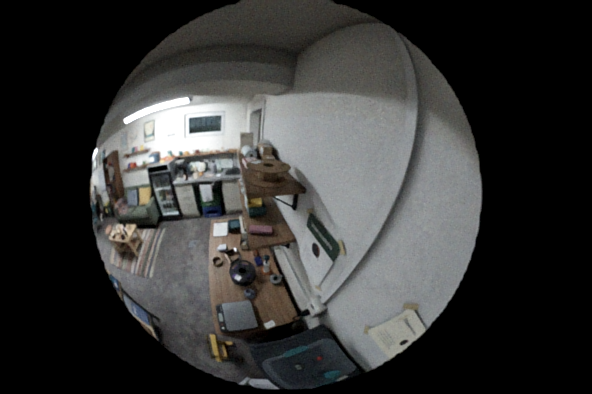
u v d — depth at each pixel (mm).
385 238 250
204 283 1412
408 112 152
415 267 165
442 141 108
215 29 172
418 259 162
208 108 2120
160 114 1682
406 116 160
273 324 598
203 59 343
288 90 634
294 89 571
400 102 170
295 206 677
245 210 889
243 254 1089
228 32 229
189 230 2215
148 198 1908
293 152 661
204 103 1960
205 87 511
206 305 1137
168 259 1526
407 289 166
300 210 646
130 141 1482
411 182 189
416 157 172
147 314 397
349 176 349
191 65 333
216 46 323
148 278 1039
